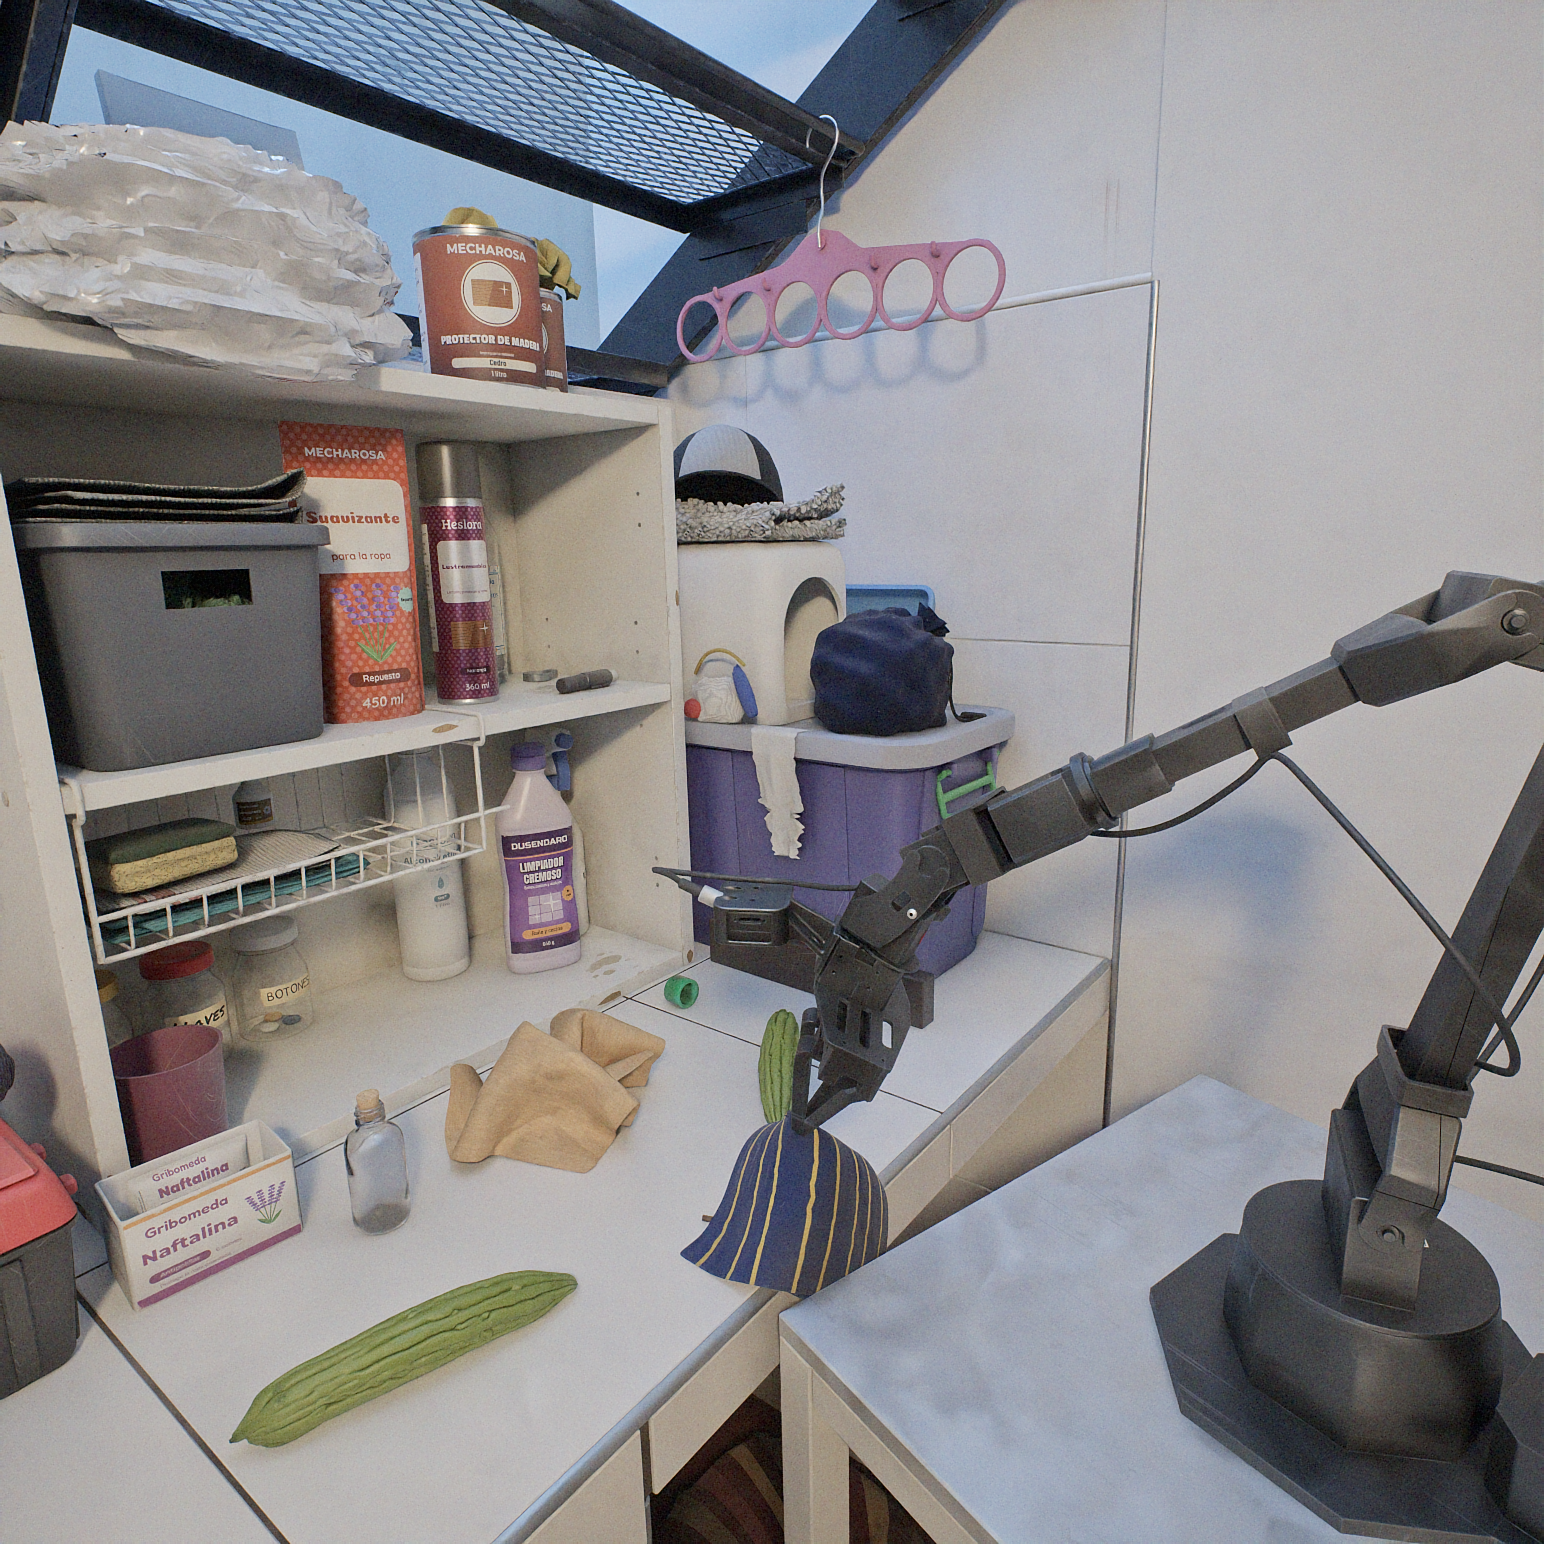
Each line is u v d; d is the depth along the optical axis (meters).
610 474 1.058
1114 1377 0.565
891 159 1.116
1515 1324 0.596
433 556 0.911
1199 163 0.926
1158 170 0.948
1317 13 0.850
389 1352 0.552
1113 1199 0.718
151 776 0.669
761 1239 0.639
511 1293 0.597
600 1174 0.758
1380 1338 0.493
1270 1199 0.589
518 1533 0.483
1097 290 1.002
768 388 1.269
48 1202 0.562
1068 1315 0.611
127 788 0.658
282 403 0.818
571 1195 0.734
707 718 1.079
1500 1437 0.473
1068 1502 0.492
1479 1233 0.675
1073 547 1.067
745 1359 0.621
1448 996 0.493
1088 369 1.022
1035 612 1.106
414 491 1.062
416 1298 0.636
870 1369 0.574
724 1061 0.922
